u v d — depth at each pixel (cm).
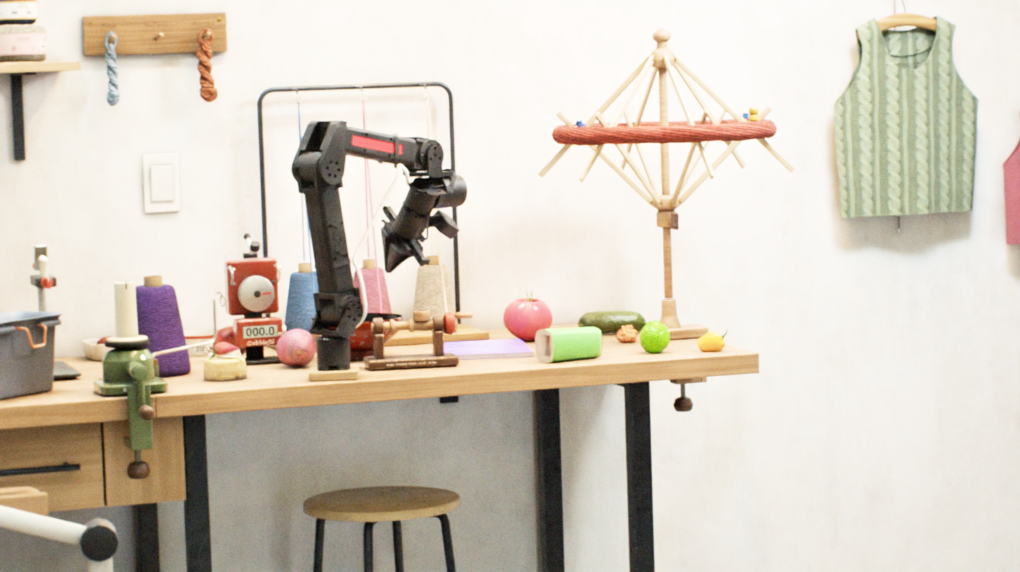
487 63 546.6
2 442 459.6
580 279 556.7
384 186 541.6
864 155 567.6
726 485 570.8
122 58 522.5
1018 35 585.3
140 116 524.5
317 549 499.3
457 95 545.1
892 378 581.6
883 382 581.0
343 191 538.9
